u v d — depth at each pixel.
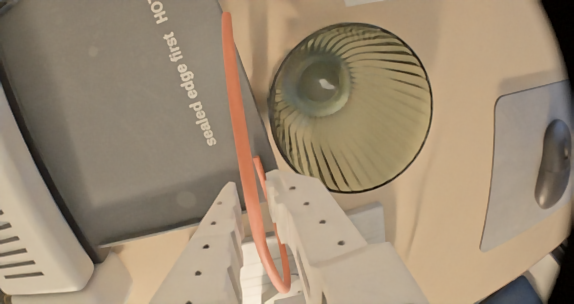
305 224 0.086
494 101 0.211
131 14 0.182
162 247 0.290
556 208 0.239
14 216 0.198
